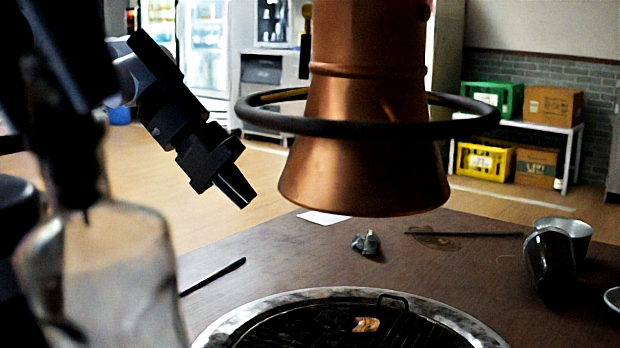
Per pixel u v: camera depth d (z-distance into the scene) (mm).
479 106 572
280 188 560
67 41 199
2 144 2072
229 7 5030
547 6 3986
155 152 4783
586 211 3416
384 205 502
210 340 676
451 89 4330
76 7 205
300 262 915
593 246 982
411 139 443
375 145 506
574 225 955
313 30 537
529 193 3787
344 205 504
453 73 4315
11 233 343
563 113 3701
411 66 513
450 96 628
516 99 3992
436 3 3893
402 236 1033
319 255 944
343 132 442
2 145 2073
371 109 506
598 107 3909
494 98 3965
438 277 865
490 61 4352
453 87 4356
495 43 4295
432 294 809
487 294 807
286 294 800
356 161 506
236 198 827
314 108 535
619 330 692
